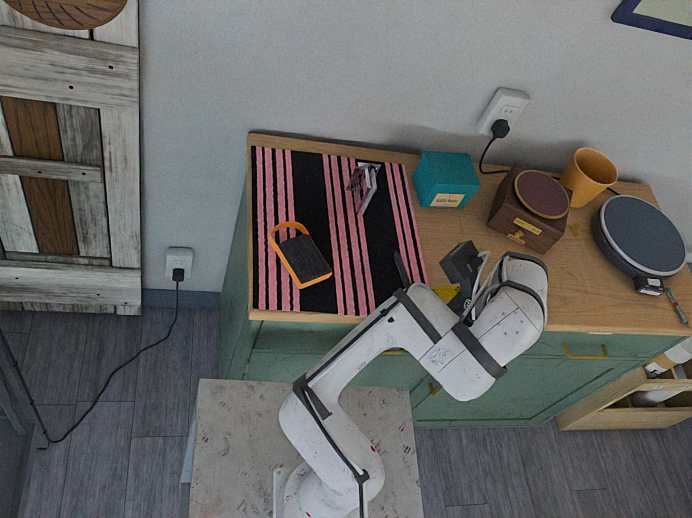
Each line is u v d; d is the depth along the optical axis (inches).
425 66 48.01
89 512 61.58
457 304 41.35
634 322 51.92
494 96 51.34
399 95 50.34
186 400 70.72
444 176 50.09
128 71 41.97
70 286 64.96
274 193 47.89
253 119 50.89
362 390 43.78
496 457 78.43
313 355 50.95
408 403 44.29
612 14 45.46
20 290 64.57
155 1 40.76
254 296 42.24
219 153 53.95
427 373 58.25
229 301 61.19
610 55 49.09
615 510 79.27
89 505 61.92
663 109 55.26
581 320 50.24
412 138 54.97
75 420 65.98
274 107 49.99
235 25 42.99
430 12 43.80
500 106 50.93
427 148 56.35
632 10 44.60
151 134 51.10
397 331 30.47
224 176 56.66
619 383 73.04
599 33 47.06
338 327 46.81
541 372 61.55
